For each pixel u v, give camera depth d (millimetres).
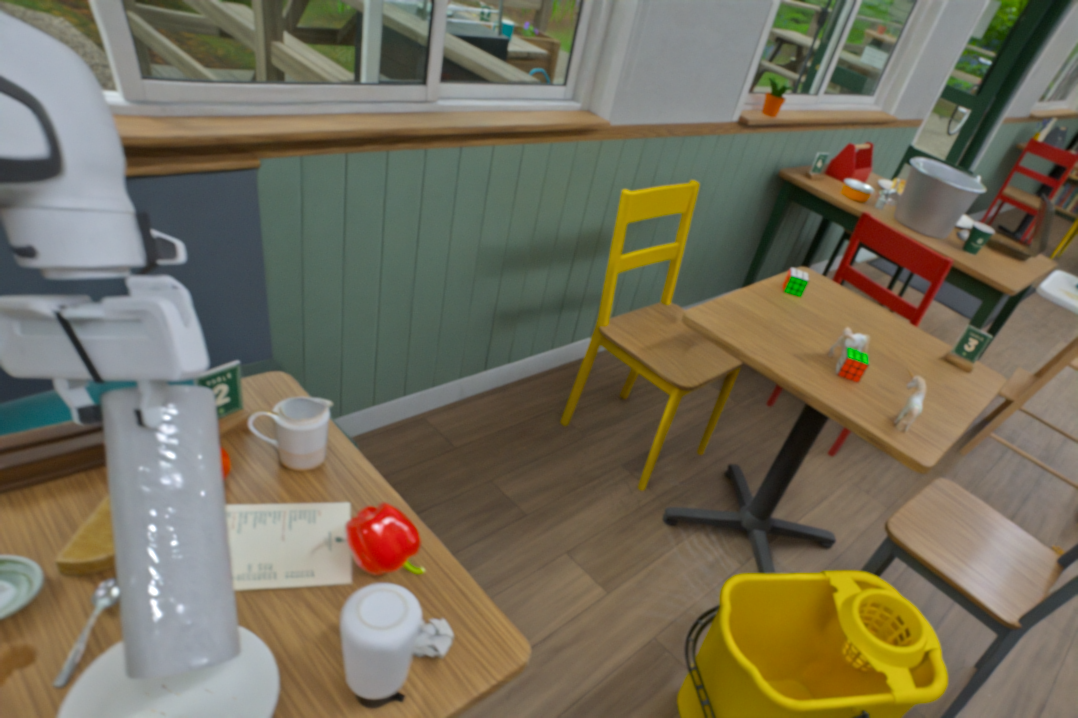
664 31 2145
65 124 568
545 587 1944
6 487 890
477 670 868
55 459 907
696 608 2023
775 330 1826
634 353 2153
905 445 1540
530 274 2367
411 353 2185
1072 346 3004
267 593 878
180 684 758
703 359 2225
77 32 4298
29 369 648
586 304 2713
